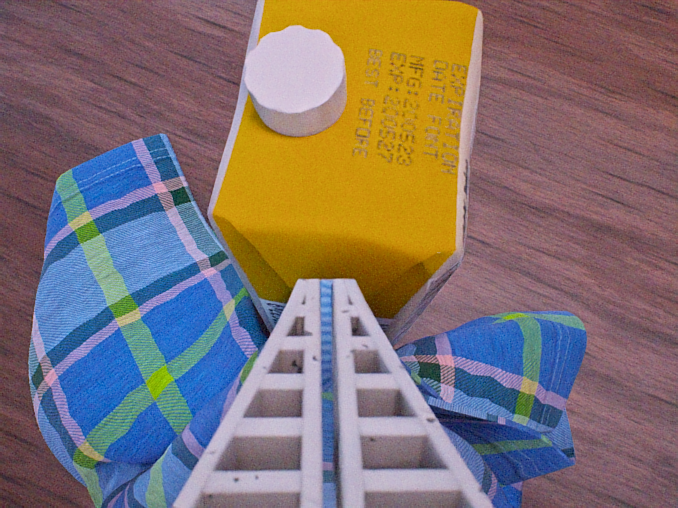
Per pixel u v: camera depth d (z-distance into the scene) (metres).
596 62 0.360
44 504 0.278
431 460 0.076
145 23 0.361
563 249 0.323
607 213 0.330
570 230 0.326
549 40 0.364
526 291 0.315
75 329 0.274
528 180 0.335
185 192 0.318
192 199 0.320
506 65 0.358
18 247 0.316
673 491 0.286
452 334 0.259
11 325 0.303
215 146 0.337
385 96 0.130
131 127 0.339
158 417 0.237
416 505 0.071
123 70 0.351
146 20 0.362
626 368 0.304
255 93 0.119
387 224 0.120
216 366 0.236
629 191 0.334
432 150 0.127
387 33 0.134
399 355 0.248
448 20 0.136
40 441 0.287
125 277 0.287
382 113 0.129
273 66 0.121
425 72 0.133
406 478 0.070
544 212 0.329
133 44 0.356
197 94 0.347
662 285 0.318
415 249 0.120
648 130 0.346
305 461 0.072
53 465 0.283
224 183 0.123
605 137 0.344
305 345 0.090
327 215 0.120
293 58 0.121
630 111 0.350
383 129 0.128
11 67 0.349
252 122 0.129
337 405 0.083
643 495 0.285
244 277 0.143
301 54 0.121
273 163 0.125
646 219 0.329
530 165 0.338
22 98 0.343
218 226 0.123
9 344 0.300
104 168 0.316
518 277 0.317
